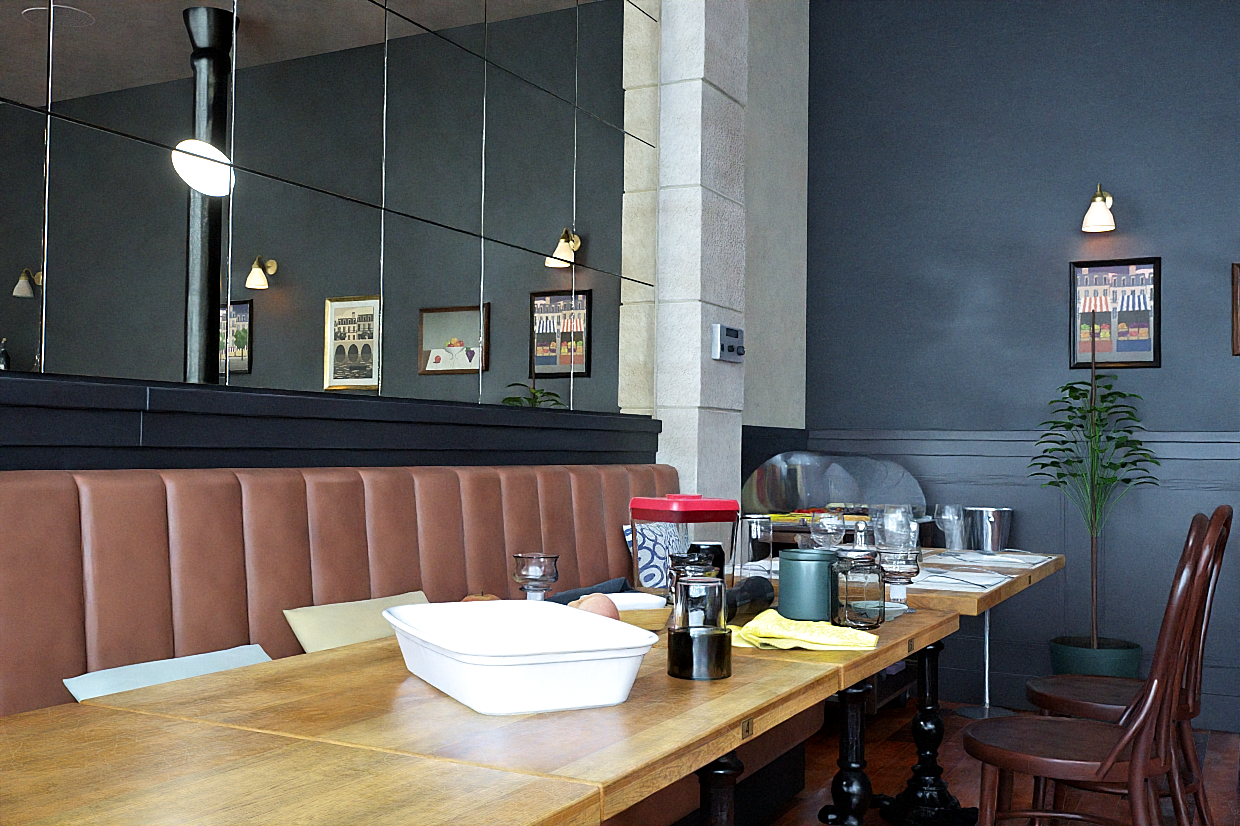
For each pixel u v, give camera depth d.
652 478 3.841
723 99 4.253
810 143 5.520
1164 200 4.826
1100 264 4.915
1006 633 5.051
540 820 0.916
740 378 4.367
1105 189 4.929
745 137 4.853
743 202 4.417
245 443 2.437
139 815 0.906
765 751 3.286
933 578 2.650
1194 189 4.777
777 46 5.178
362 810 0.925
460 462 3.114
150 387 2.214
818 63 5.516
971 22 5.202
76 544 1.966
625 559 3.615
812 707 3.637
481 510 2.979
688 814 3.004
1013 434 5.039
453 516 2.874
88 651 1.975
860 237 5.397
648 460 4.075
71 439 2.081
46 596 1.900
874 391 5.344
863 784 2.665
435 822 0.898
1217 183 4.740
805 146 5.497
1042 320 5.025
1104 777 2.333
